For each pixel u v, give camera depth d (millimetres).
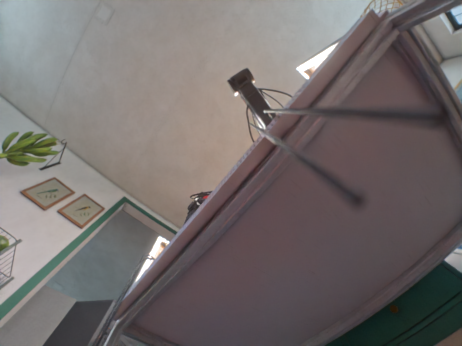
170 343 680
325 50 585
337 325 640
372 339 622
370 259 543
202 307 604
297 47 1563
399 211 486
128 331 618
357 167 442
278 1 1435
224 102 1724
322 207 477
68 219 1270
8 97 1644
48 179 1375
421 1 236
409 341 525
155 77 1642
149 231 2170
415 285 619
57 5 1390
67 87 1640
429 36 1476
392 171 446
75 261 2372
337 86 348
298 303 602
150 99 1705
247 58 1599
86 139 1815
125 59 1580
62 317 1233
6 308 672
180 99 1711
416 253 544
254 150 406
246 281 559
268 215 482
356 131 414
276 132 394
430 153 430
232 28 1514
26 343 979
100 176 1902
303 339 689
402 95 385
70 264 2396
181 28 1508
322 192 463
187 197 2024
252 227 493
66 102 1687
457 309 472
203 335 667
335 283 574
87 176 1762
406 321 570
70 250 1111
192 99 1713
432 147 425
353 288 587
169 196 2021
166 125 1785
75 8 1409
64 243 1121
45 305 1235
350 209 480
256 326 645
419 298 582
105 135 1805
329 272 555
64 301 1339
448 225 510
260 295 583
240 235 501
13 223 966
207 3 1442
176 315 622
